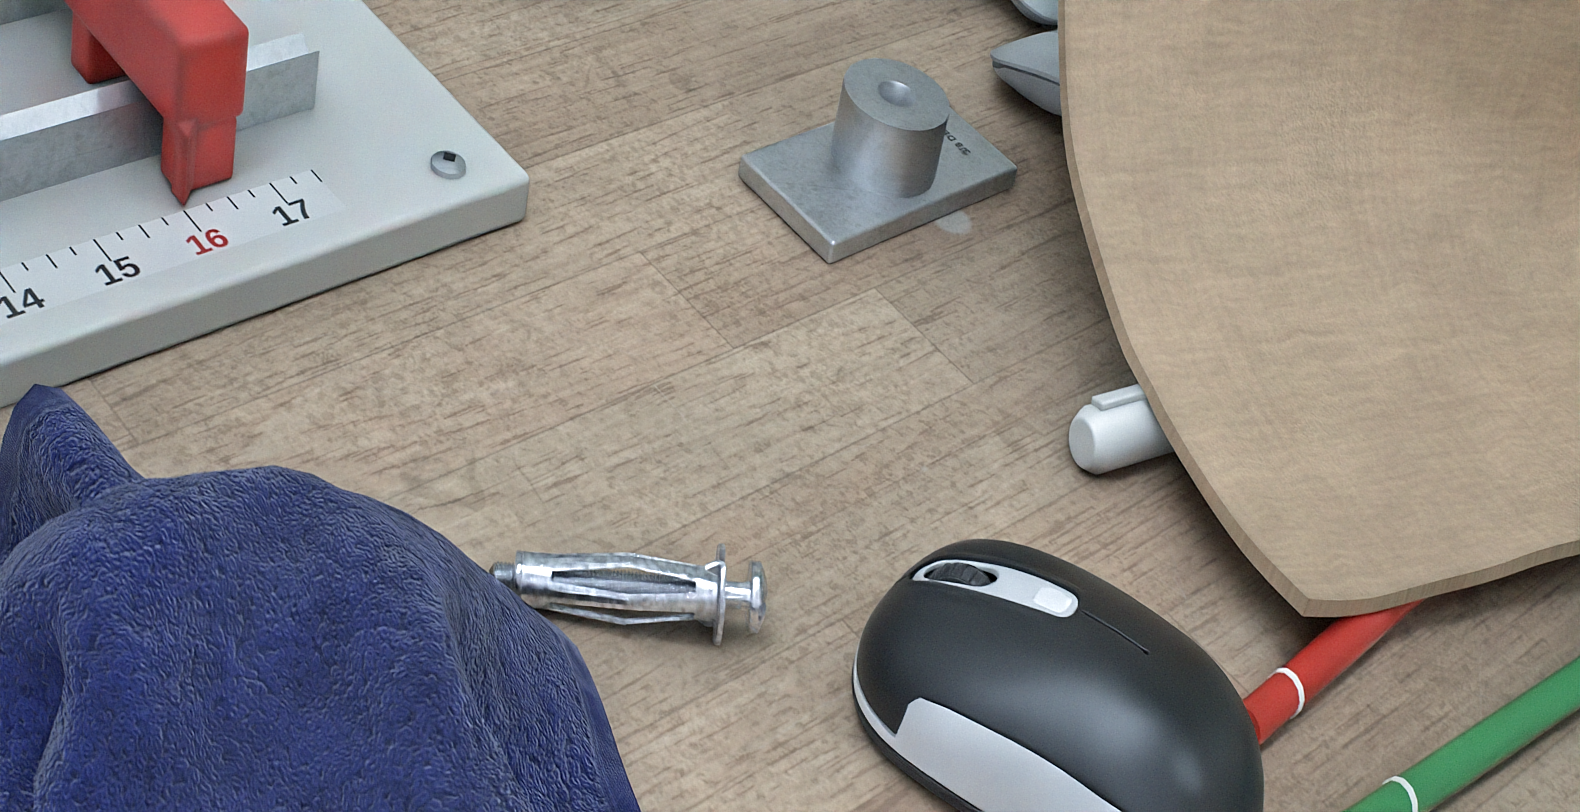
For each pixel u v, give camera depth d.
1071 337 0.694
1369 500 0.649
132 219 0.610
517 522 0.585
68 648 0.454
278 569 0.480
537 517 0.588
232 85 0.616
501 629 0.519
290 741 0.468
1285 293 0.688
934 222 0.718
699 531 0.598
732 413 0.634
